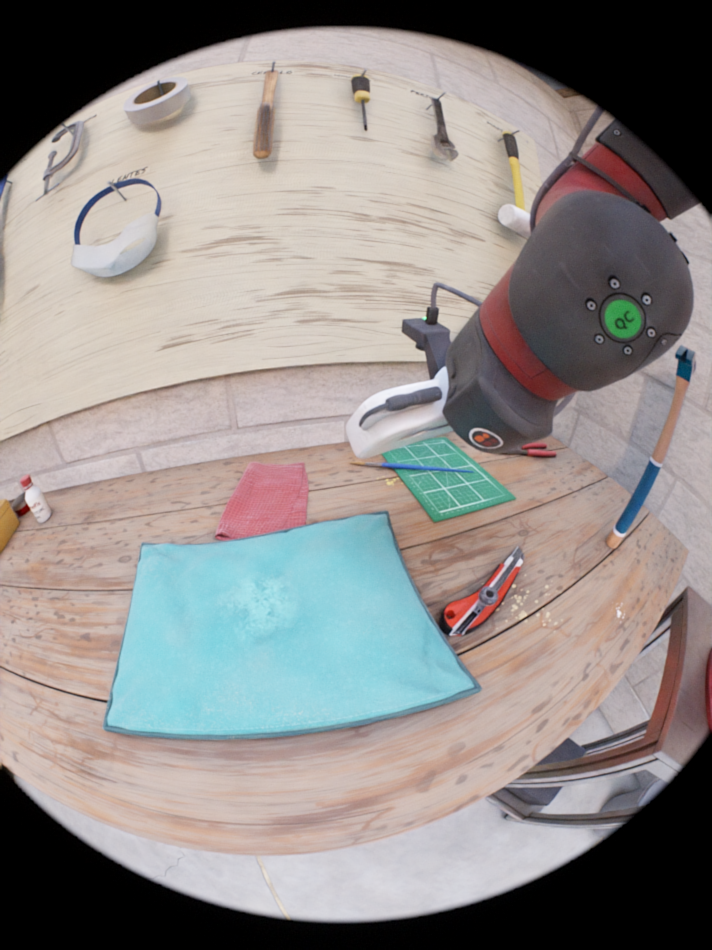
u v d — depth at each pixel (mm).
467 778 110
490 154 251
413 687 171
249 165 233
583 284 64
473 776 111
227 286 357
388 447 247
